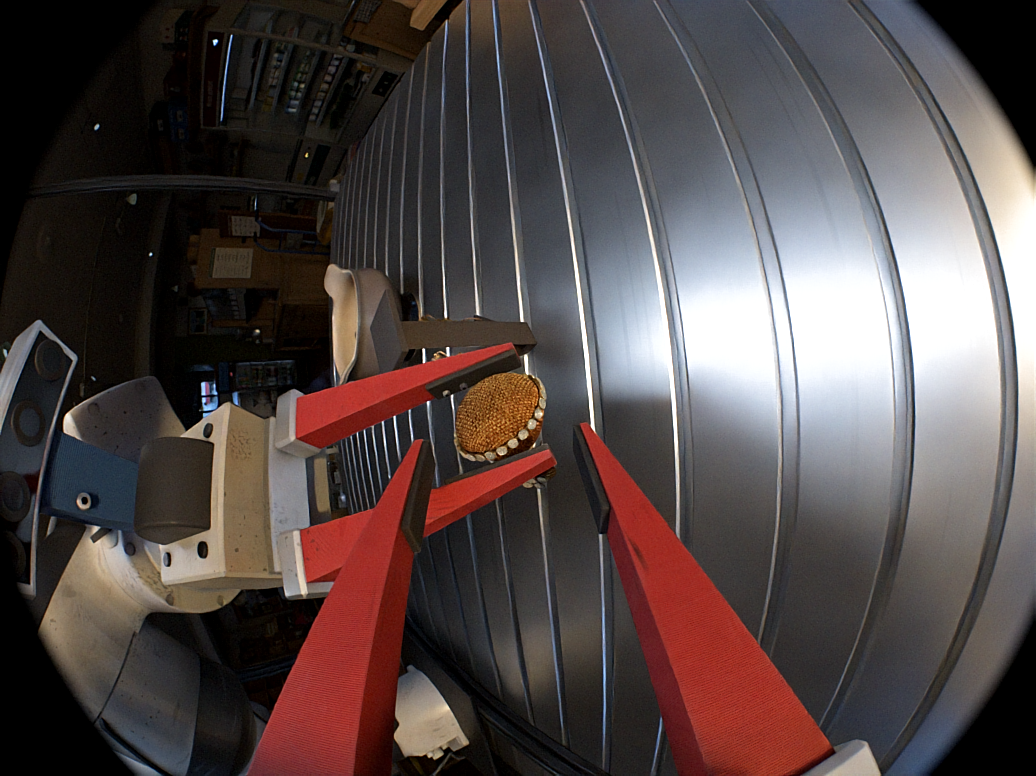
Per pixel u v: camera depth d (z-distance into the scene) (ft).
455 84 1.033
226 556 0.243
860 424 0.355
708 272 0.513
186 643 7.589
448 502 0.298
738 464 0.502
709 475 0.540
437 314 1.159
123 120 3.489
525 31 0.736
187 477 0.251
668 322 0.589
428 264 1.194
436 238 1.144
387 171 1.533
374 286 1.072
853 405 0.363
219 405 23.055
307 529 0.311
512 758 1.165
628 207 0.605
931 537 0.257
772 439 0.459
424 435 1.300
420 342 0.629
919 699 0.189
